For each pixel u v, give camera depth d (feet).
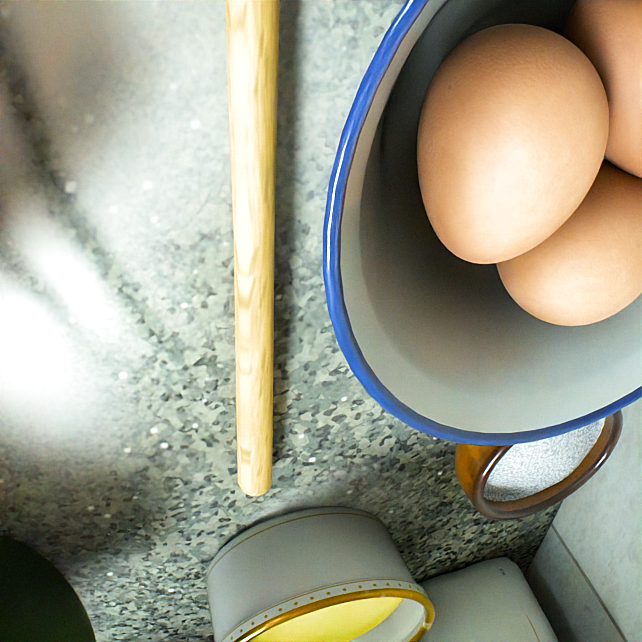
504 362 0.582
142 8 0.482
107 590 0.840
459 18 0.511
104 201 0.553
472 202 0.438
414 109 0.547
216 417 0.712
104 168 0.539
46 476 0.699
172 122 0.534
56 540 0.760
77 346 0.621
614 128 0.470
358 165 0.391
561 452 0.765
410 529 0.935
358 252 0.437
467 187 0.435
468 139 0.422
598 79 0.419
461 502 0.933
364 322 0.456
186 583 0.870
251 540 0.802
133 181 0.551
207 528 0.812
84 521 0.752
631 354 0.588
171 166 0.555
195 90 0.527
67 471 0.702
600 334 0.603
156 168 0.551
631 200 0.492
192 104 0.531
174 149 0.548
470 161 0.425
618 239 0.481
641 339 0.590
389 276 0.518
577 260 0.486
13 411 0.640
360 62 0.549
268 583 0.739
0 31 0.463
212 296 0.631
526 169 0.410
